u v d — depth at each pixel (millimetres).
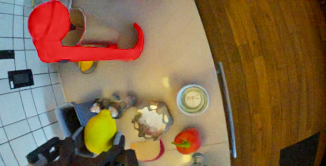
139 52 456
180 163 474
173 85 451
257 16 1018
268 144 1087
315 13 767
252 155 1150
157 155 447
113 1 483
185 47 425
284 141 1022
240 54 1116
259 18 1014
